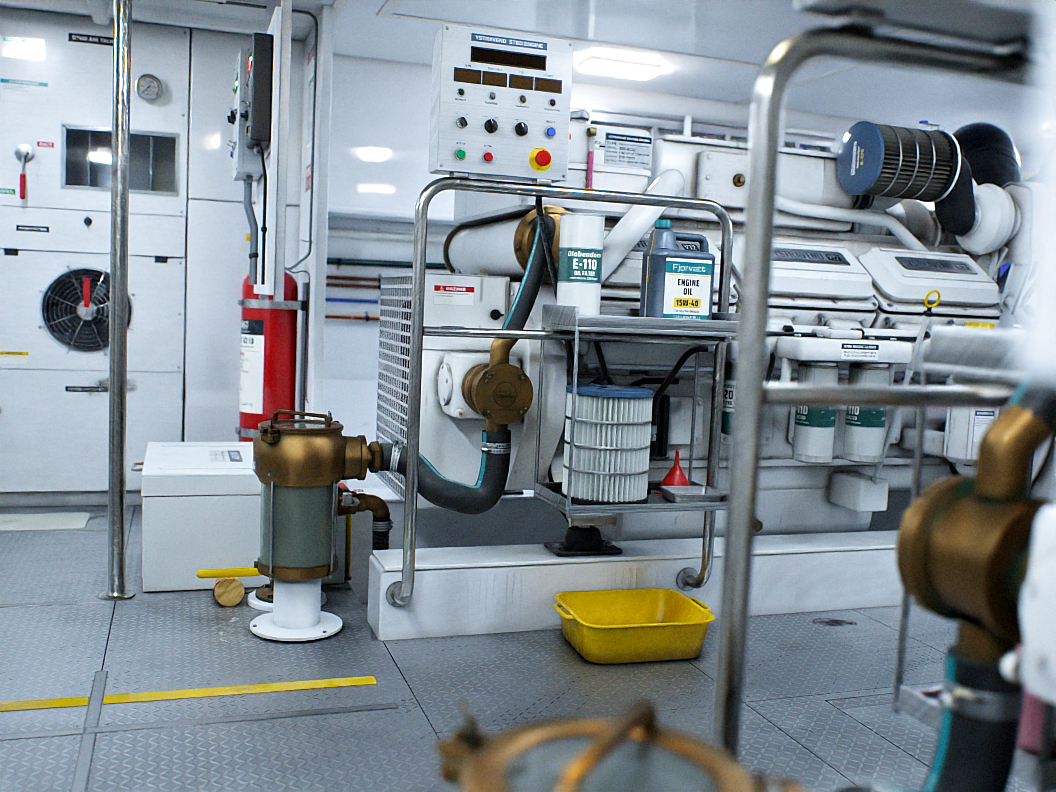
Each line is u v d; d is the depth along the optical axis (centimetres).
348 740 209.4
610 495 261.3
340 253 484.1
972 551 100.3
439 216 465.2
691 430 292.6
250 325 390.0
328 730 213.7
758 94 102.7
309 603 272.6
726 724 108.3
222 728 212.0
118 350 289.9
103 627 270.5
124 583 298.3
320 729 214.0
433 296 293.2
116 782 186.4
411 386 254.8
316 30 374.3
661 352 292.7
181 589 306.3
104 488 413.5
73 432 407.5
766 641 285.0
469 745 81.6
